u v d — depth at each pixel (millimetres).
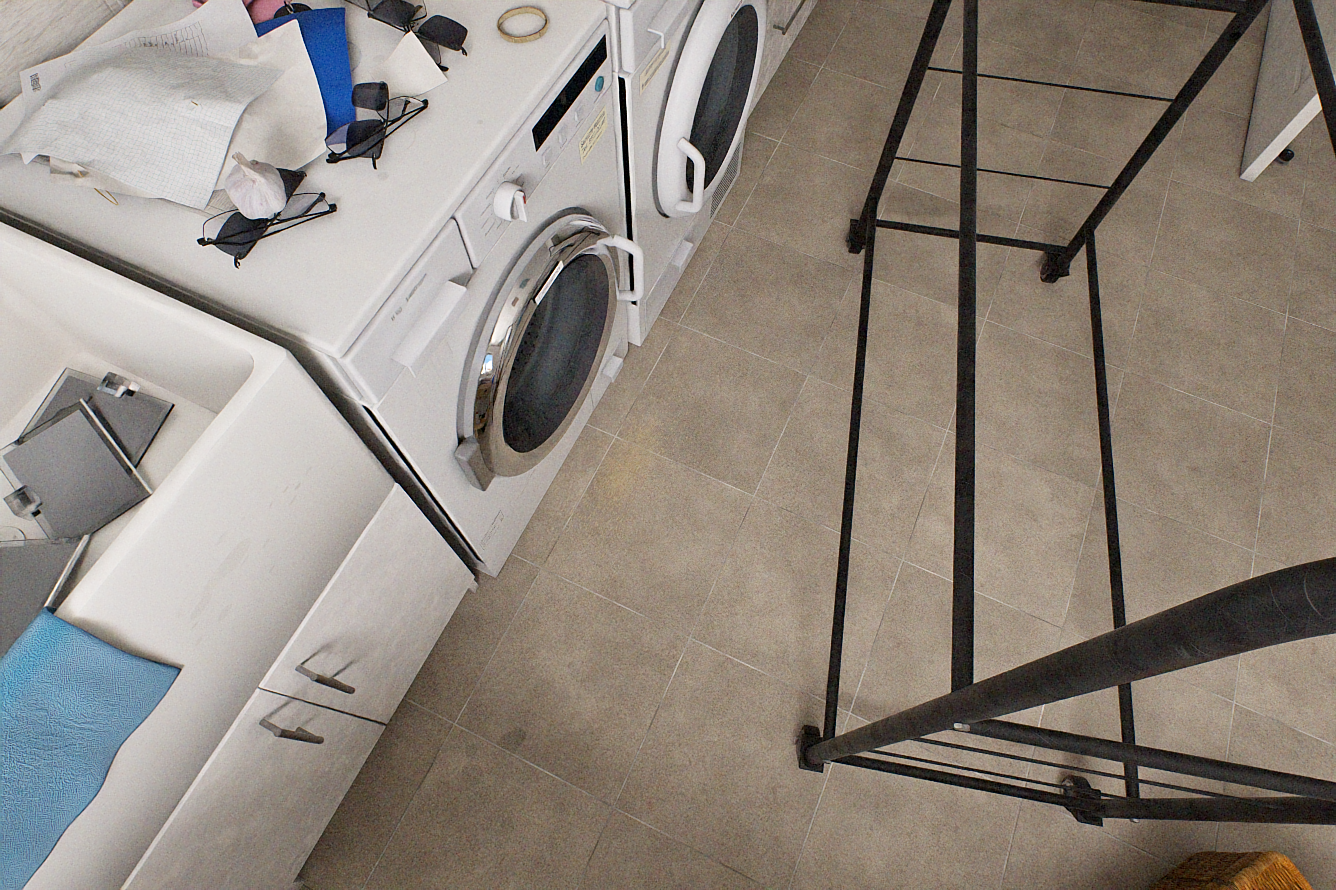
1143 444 1666
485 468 1144
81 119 807
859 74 2162
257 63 888
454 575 1309
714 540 1556
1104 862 1315
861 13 2277
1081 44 2233
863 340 1514
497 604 1493
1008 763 1381
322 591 926
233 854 981
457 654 1450
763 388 1713
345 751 1178
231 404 681
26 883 652
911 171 2005
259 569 792
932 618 1494
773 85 2138
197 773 835
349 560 957
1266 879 1131
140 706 698
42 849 652
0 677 568
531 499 1508
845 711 1417
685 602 1500
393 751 1375
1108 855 1320
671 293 1823
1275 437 1679
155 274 785
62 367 1034
